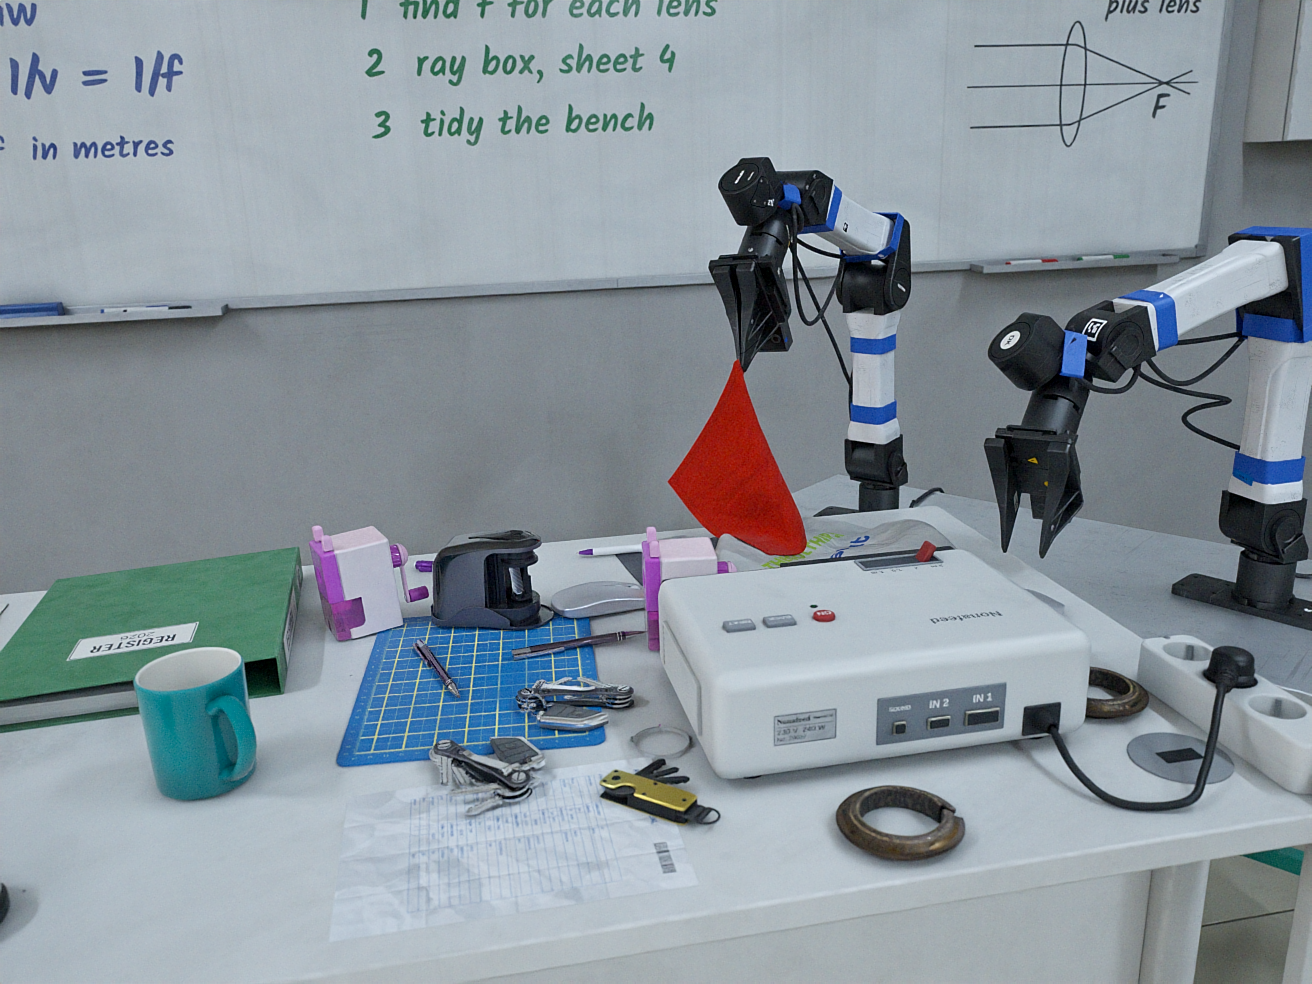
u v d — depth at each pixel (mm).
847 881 711
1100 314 1165
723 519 1332
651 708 948
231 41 2155
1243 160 2672
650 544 1028
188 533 2428
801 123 2420
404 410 2444
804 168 2450
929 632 847
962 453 2750
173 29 2129
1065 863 732
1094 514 2878
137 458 2361
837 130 2440
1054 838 748
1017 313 2670
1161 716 905
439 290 2364
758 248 1290
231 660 865
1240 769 823
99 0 2091
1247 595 1330
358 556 1092
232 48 2159
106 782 860
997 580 947
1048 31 2470
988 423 2740
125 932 686
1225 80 2582
